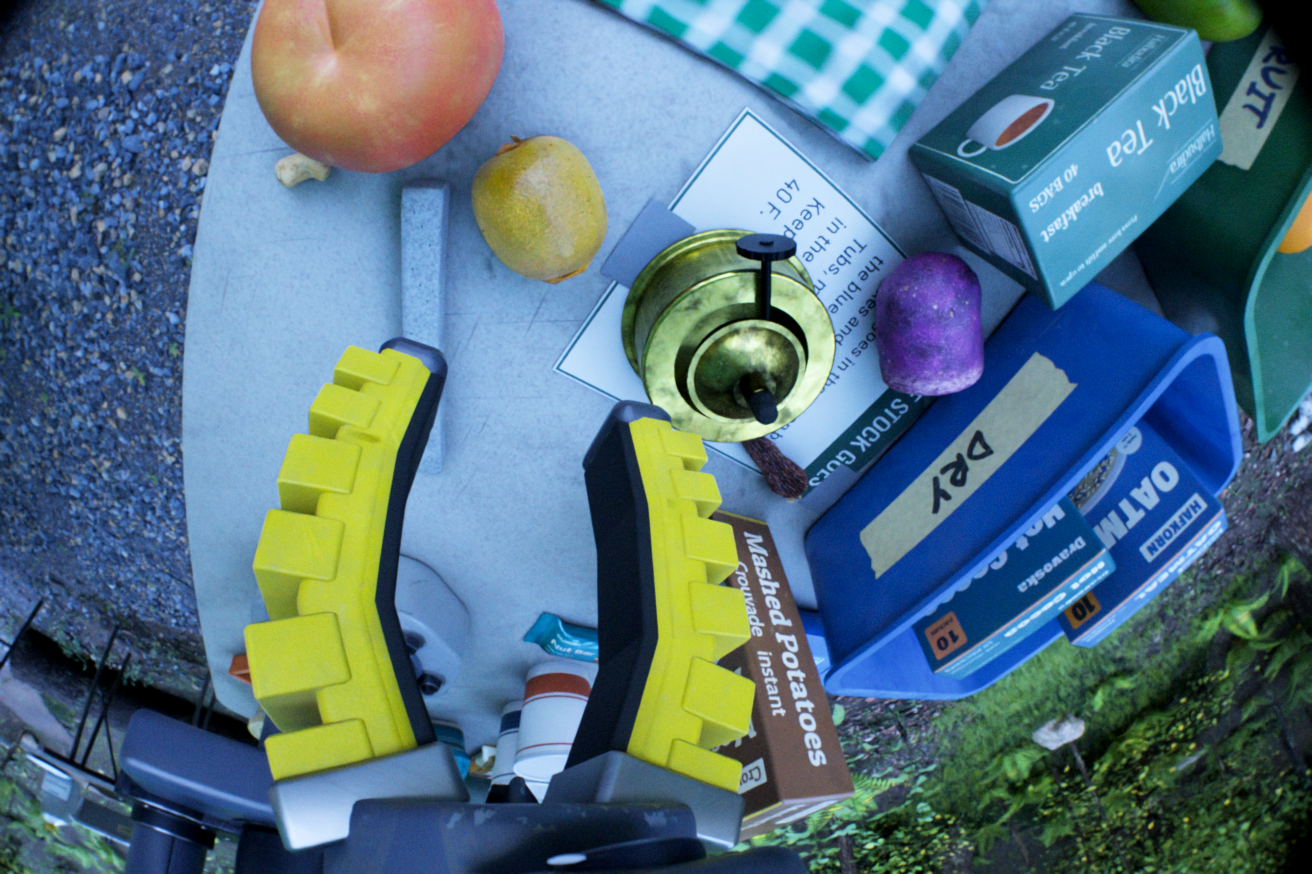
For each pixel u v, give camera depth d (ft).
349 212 0.640
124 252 2.517
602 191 0.608
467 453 0.949
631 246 0.724
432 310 0.704
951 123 0.588
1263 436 0.645
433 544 1.103
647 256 0.736
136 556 4.525
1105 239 0.492
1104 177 0.436
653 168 0.656
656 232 0.713
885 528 0.955
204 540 1.037
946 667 0.838
